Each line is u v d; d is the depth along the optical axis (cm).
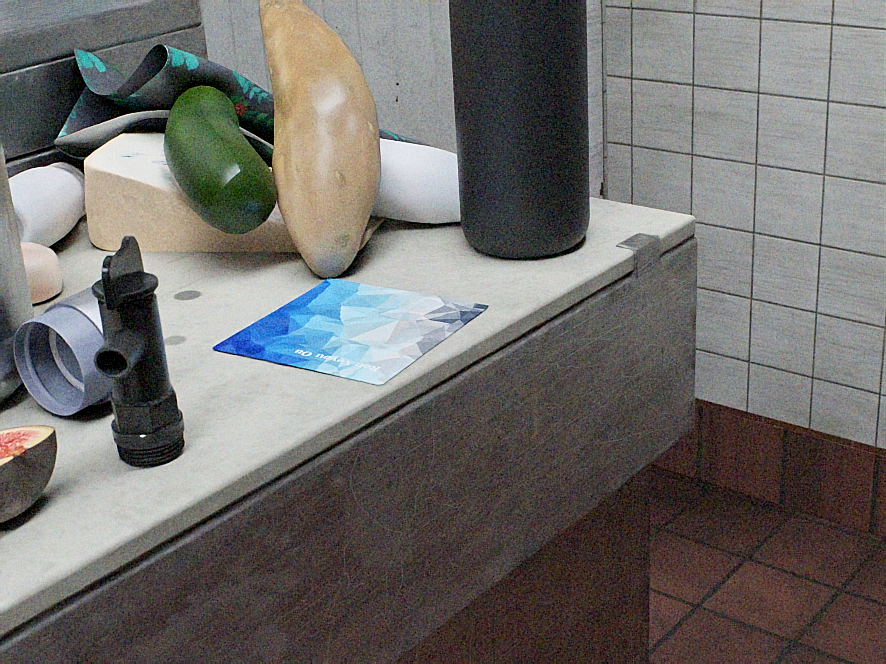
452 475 62.1
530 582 75.4
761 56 191.3
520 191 68.2
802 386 206.0
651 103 205.8
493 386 63.2
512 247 69.6
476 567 65.4
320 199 67.6
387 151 74.4
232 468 51.3
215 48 265.8
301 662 56.3
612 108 210.7
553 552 76.7
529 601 75.8
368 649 59.9
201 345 62.4
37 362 57.1
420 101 236.0
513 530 67.3
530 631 76.6
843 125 186.9
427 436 59.9
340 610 57.7
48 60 81.9
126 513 48.6
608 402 72.1
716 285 209.7
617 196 216.0
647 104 206.3
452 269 69.7
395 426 57.9
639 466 76.5
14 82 80.3
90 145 82.2
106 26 84.6
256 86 79.8
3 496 46.8
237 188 67.3
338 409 55.4
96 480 51.0
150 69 78.1
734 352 211.9
